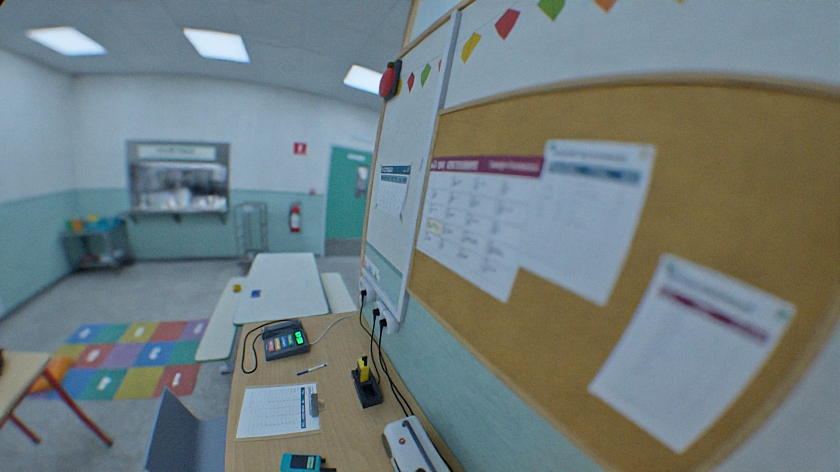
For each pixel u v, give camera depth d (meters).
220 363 1.202
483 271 0.449
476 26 0.421
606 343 0.241
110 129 1.112
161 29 0.679
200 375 1.033
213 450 0.481
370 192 1.072
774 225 0.072
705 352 0.130
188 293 1.763
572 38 0.243
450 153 0.530
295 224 3.109
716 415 0.100
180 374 0.950
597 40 0.210
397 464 0.429
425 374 0.680
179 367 0.991
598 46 0.212
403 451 0.447
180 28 0.767
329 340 0.957
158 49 0.887
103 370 0.593
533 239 0.349
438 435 0.603
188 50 1.082
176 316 1.403
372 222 1.064
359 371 0.727
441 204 0.567
